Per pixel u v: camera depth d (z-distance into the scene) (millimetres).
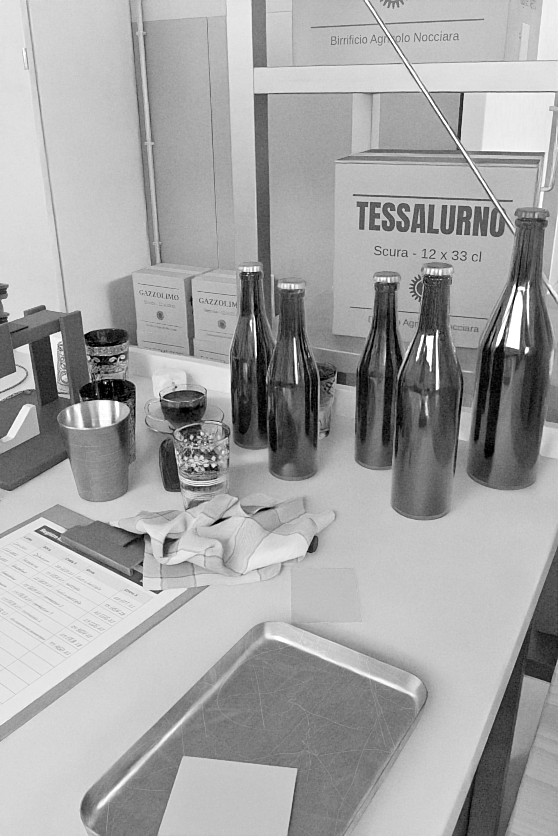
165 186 3188
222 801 467
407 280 1025
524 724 1488
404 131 2620
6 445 910
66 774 493
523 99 2742
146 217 3285
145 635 620
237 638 615
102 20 2832
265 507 751
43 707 545
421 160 973
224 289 2843
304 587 675
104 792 472
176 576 687
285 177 2905
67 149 2803
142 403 1076
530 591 665
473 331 1020
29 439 942
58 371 1124
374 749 508
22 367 1215
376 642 608
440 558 714
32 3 2533
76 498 829
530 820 511
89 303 3069
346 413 1018
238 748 511
